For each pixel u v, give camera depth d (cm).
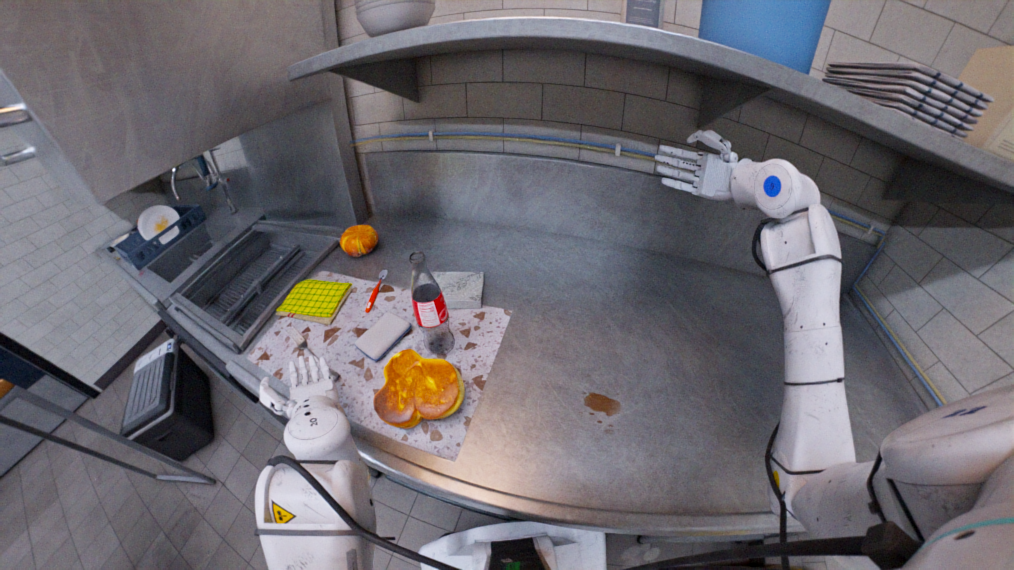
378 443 42.7
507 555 50.5
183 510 72.3
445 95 71.2
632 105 61.4
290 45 45.6
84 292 94.2
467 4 52.9
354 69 46.8
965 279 27.5
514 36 29.6
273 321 61.6
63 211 77.3
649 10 34.8
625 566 79.4
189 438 90.9
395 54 41.7
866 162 43.2
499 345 58.9
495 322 63.3
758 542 70.1
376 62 52.0
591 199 78.9
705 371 52.2
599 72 58.4
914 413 33.1
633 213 77.8
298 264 99.5
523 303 67.5
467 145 79.9
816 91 20.9
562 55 57.9
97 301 102.9
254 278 93.5
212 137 36.9
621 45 28.0
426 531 92.8
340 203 91.8
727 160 37.1
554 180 78.4
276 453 107.9
